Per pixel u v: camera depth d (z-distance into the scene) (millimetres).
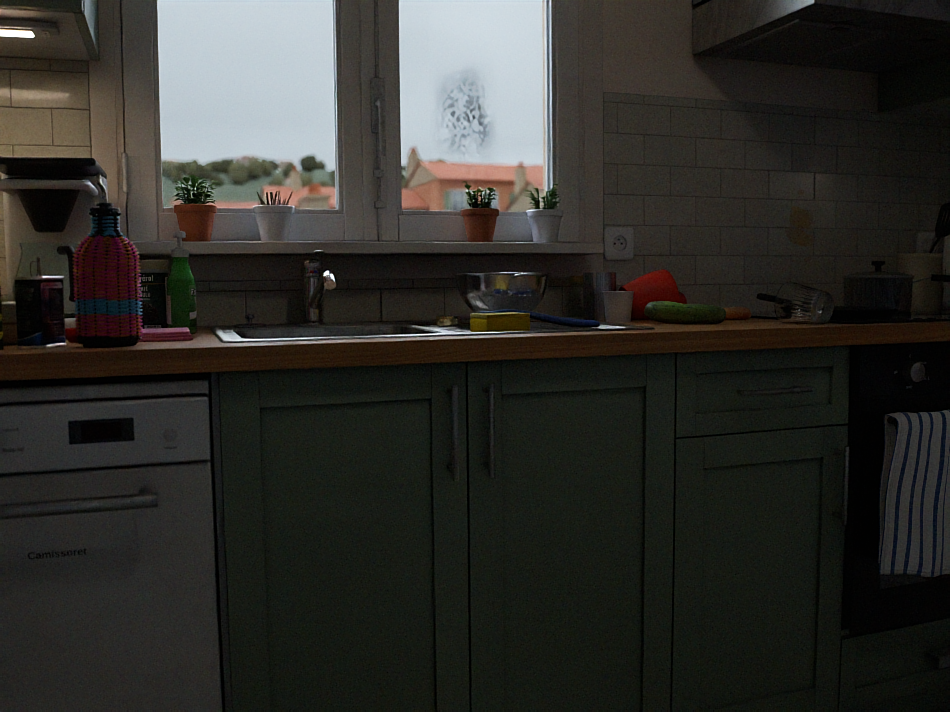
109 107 1802
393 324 1877
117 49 1802
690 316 1796
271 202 1842
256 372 1368
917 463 1701
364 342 1390
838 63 2284
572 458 1567
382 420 1448
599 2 2141
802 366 1706
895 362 1752
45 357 1240
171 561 1331
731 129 2288
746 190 2317
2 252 1755
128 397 1324
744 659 1724
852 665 1807
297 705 1437
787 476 1724
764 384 1690
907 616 1816
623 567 1618
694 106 2248
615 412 1588
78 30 1564
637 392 1600
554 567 1572
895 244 2495
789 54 2193
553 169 2133
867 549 1765
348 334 1854
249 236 1907
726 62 2275
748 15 2004
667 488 1626
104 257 1304
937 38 2036
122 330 1329
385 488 1459
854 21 1923
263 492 1394
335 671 1454
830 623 1779
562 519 1569
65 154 1780
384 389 1438
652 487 1616
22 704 1275
